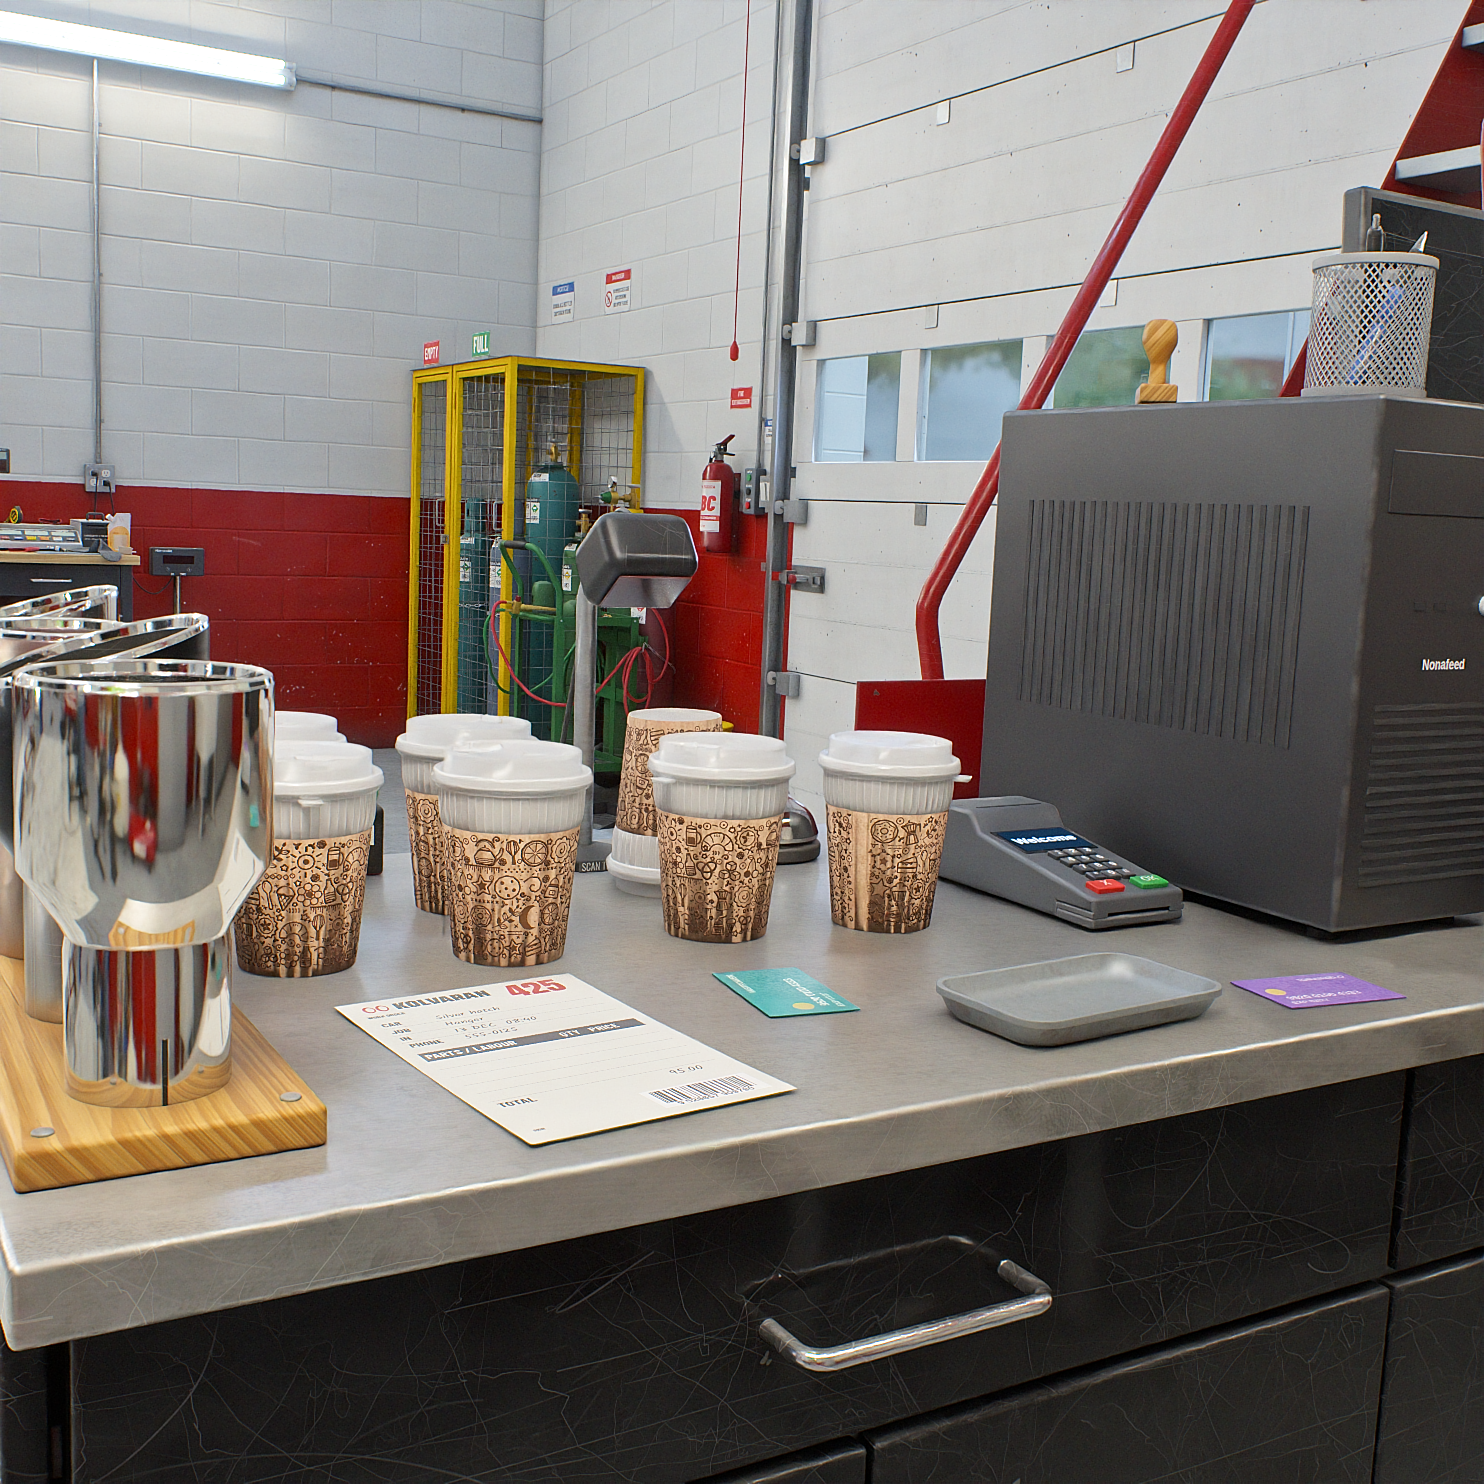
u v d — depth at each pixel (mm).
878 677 5437
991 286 4879
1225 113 4087
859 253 5452
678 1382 735
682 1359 734
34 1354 606
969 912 1144
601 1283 707
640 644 6413
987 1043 857
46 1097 676
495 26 7564
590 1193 679
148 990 664
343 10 7213
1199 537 1171
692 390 6573
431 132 7482
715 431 6425
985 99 4876
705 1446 747
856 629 5538
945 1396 818
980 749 1535
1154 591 1210
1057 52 4603
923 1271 800
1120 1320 875
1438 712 1106
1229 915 1168
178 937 665
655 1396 730
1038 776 1328
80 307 6841
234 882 665
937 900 1176
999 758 1369
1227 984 989
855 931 1077
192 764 643
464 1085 760
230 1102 679
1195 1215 894
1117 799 1251
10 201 6656
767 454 6100
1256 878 1136
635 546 1126
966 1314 768
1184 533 1183
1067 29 4566
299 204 7231
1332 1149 945
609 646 6697
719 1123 729
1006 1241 825
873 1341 740
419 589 7747
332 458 7456
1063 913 1119
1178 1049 861
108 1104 668
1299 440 1093
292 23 7113
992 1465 839
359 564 7585
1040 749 1325
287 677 7488
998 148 4832
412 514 7620
